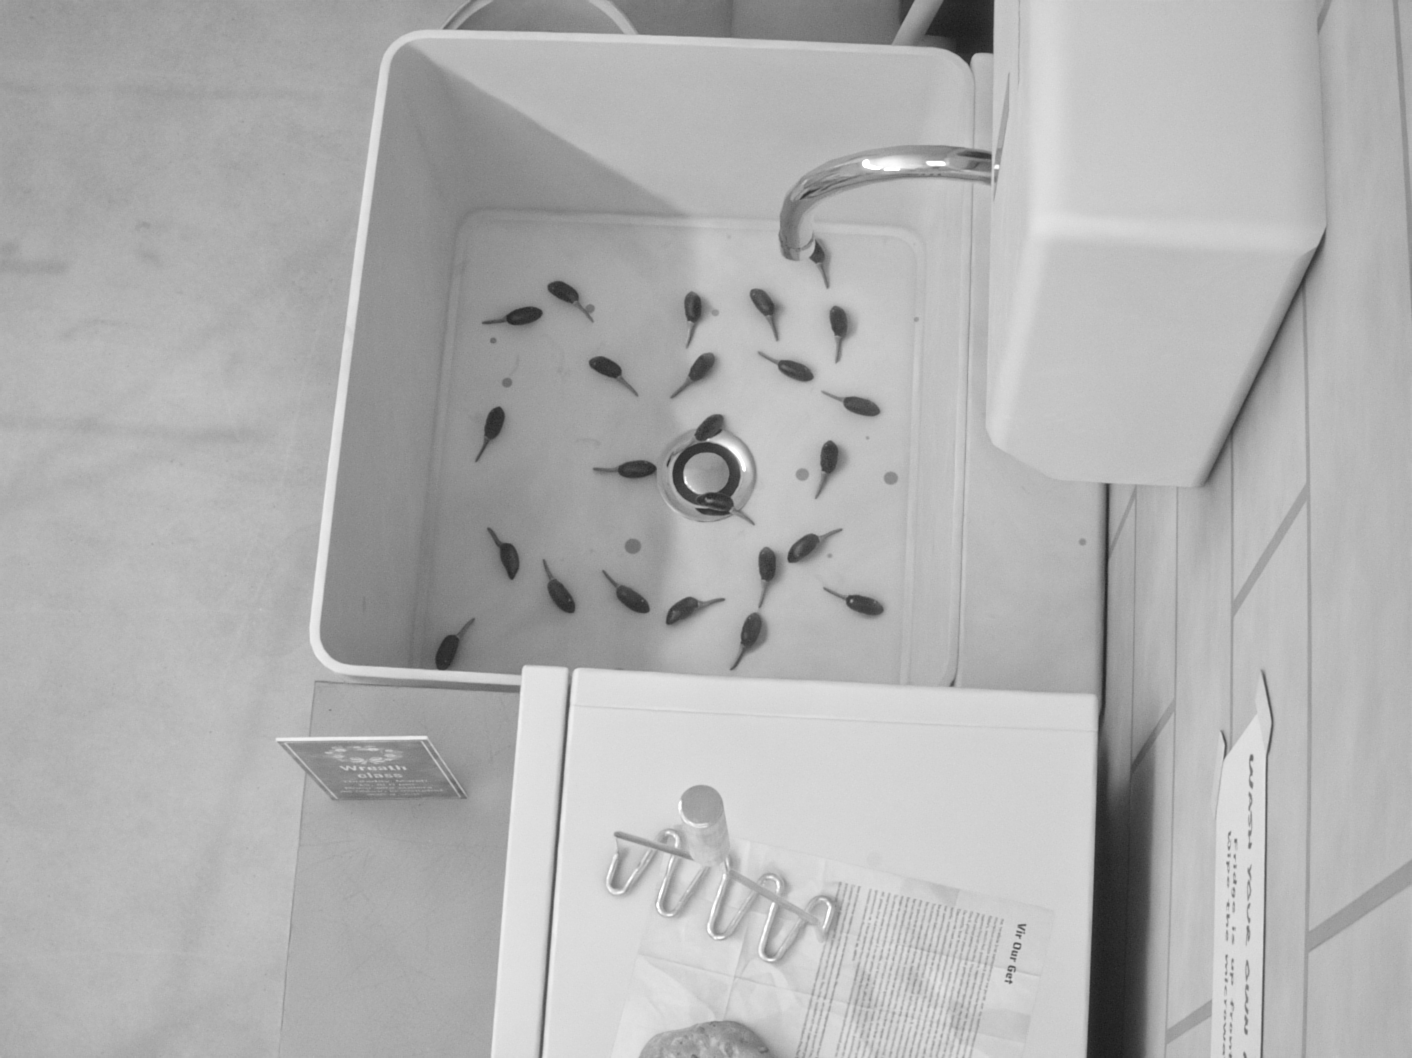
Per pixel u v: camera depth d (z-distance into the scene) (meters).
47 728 2.715
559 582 2.161
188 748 2.703
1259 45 1.058
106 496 2.797
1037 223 1.046
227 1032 2.606
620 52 2.003
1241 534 1.229
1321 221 1.031
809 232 1.668
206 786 2.690
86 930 2.644
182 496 2.794
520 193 2.248
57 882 2.661
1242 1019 1.125
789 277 2.255
